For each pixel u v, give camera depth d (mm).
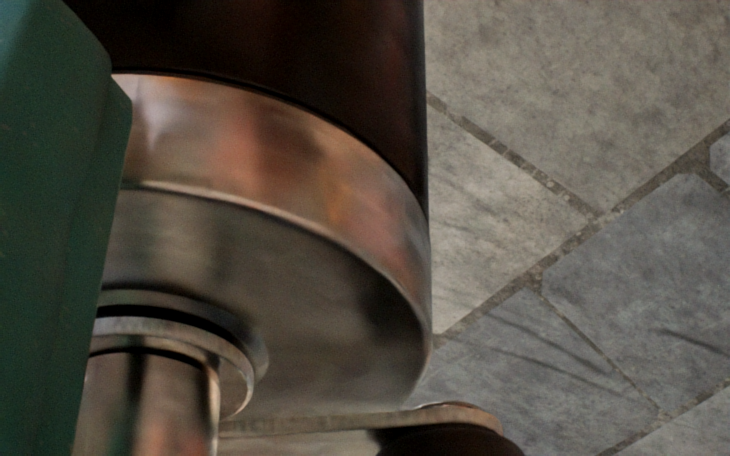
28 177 65
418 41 122
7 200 63
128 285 102
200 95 96
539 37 1496
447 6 1487
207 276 100
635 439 2011
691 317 1789
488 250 1761
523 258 1760
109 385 102
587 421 1994
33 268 61
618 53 1492
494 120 1597
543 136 1602
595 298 1794
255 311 105
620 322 1820
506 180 1664
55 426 58
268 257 98
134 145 92
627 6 1443
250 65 99
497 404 1999
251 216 93
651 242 1699
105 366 103
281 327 107
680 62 1484
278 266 99
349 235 97
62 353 61
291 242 96
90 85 75
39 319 59
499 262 1773
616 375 1904
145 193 91
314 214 95
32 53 72
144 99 95
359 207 99
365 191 101
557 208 1684
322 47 105
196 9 101
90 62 77
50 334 59
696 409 1933
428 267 110
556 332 1857
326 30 106
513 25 1491
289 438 115
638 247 1710
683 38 1459
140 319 102
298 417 114
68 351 62
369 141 104
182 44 98
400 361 112
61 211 67
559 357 1895
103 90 77
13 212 62
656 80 1509
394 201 104
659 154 1589
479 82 1559
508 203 1693
